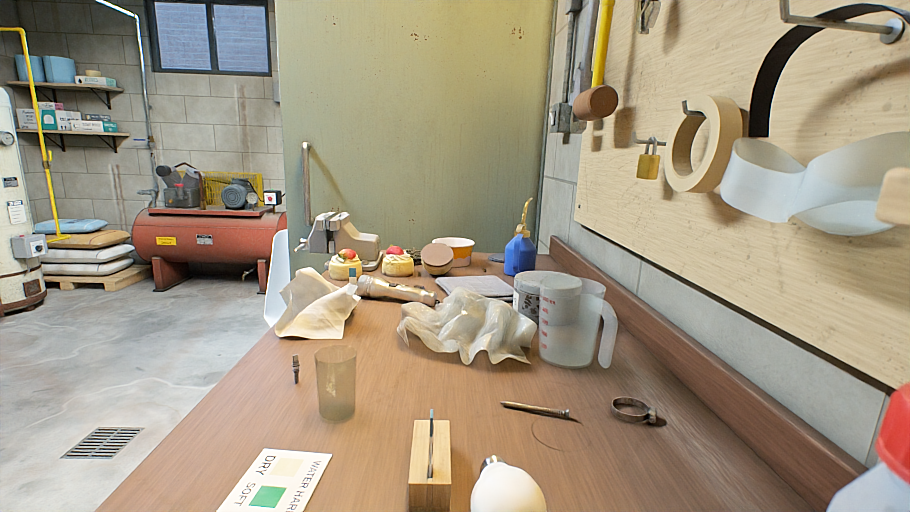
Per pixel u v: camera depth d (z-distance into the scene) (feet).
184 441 1.502
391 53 4.693
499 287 3.172
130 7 11.769
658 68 2.307
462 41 4.754
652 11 2.107
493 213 5.252
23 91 11.949
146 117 12.243
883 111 1.124
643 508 1.284
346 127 4.813
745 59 1.643
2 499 4.942
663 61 2.256
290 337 2.343
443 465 1.288
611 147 2.915
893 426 0.445
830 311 1.260
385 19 4.608
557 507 1.277
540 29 4.826
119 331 9.363
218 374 7.767
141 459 5.636
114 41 11.955
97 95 11.888
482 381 1.963
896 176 0.512
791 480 1.380
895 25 1.091
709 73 1.863
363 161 4.921
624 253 2.826
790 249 1.409
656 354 2.246
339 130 4.811
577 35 3.952
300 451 1.473
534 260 3.641
